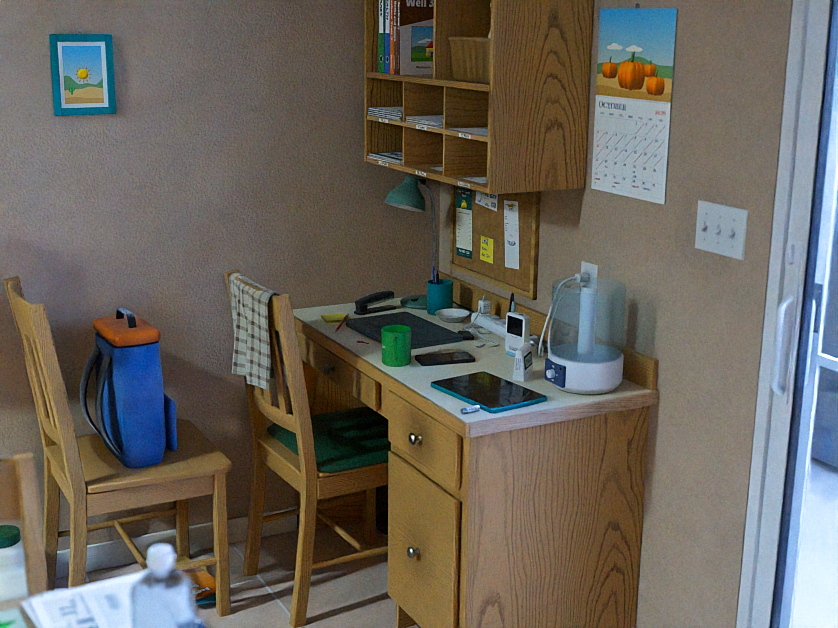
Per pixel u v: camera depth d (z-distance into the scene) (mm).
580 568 2935
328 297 3702
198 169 3410
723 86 2562
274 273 3597
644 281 2887
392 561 3104
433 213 3684
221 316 3550
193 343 3528
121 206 3331
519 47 2877
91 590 1838
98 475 3090
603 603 3000
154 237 3396
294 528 3828
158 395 3131
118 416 3105
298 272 3634
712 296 2668
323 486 3156
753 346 2565
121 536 3401
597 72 2962
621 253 2960
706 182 2645
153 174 3352
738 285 2587
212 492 3188
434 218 3691
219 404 3614
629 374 2954
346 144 3608
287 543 3739
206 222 3458
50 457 3223
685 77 2670
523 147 2950
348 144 3611
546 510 2840
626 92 2864
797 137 2400
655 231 2828
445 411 2716
